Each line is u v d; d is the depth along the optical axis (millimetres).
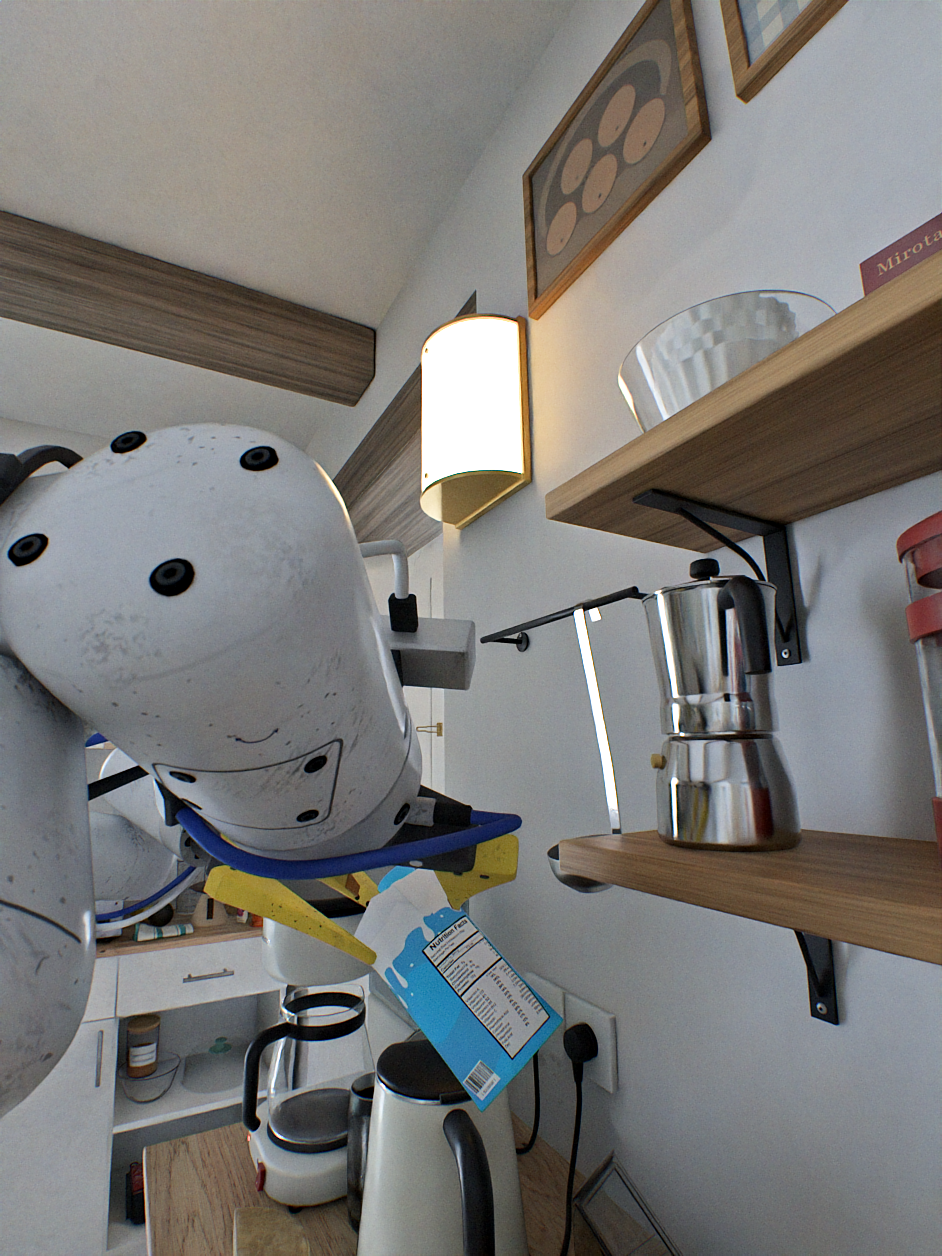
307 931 403
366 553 242
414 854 197
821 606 508
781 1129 496
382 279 1480
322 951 706
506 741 921
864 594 478
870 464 423
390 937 389
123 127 1088
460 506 1014
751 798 402
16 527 120
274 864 180
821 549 512
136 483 121
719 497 478
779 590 538
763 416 361
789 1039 499
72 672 106
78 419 2067
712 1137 553
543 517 882
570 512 506
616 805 652
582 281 842
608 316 786
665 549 669
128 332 1426
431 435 963
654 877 382
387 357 1558
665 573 667
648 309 721
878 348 298
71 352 1718
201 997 1692
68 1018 104
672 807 431
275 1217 592
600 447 781
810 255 539
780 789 408
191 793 146
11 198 1222
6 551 116
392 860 192
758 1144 513
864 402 346
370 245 1377
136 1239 1537
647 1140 619
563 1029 737
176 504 116
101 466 127
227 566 108
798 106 557
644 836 481
